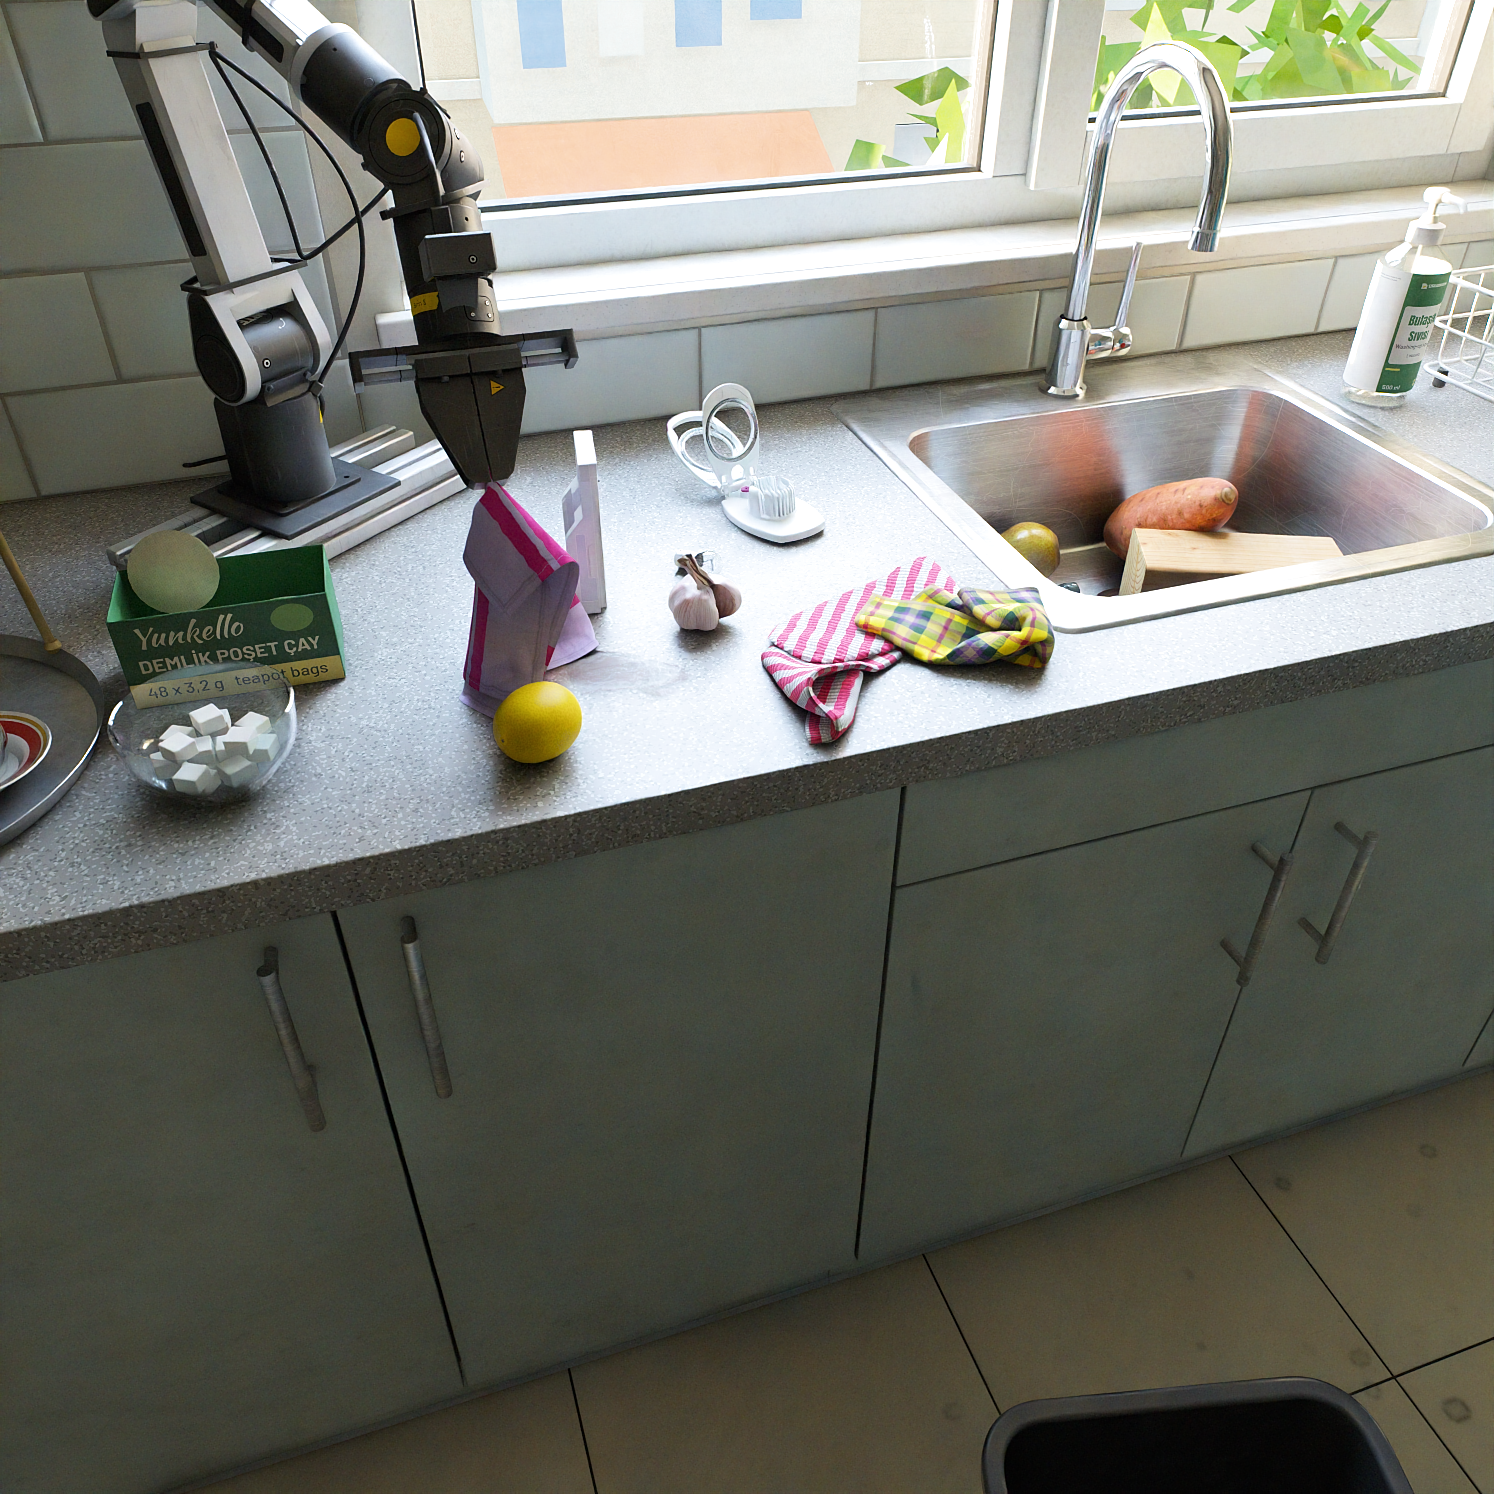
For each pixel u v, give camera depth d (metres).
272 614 0.897
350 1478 1.337
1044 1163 1.379
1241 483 1.466
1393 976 1.386
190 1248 1.007
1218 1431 0.938
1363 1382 1.419
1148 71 1.154
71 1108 0.880
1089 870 1.096
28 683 0.932
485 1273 1.159
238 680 0.920
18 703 0.911
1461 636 1.008
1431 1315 1.481
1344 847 1.204
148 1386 1.095
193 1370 1.103
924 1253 1.545
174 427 1.188
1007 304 1.395
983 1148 1.318
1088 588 1.389
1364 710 1.089
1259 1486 0.998
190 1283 1.032
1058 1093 1.301
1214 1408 0.916
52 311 1.099
